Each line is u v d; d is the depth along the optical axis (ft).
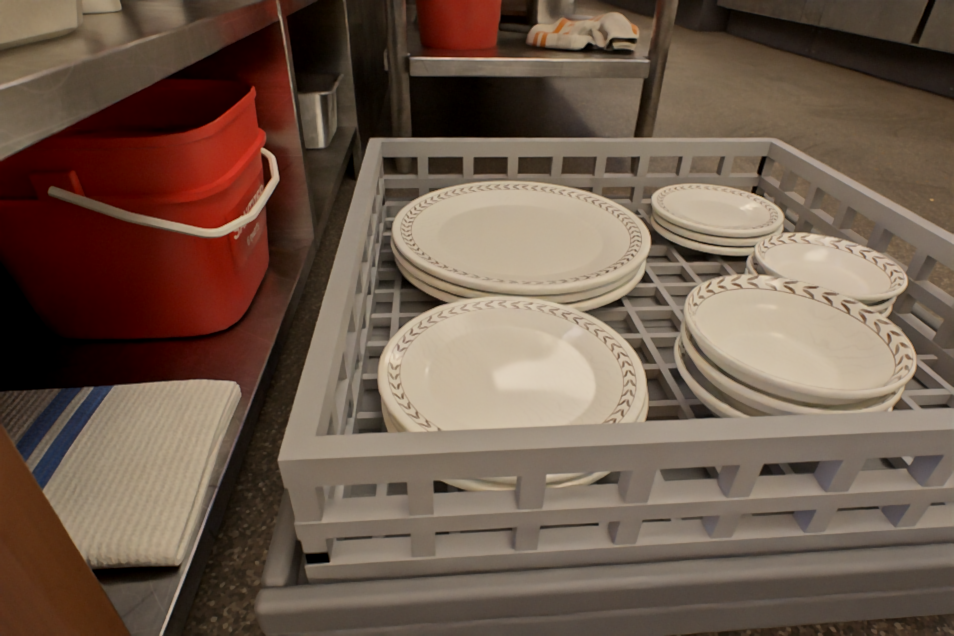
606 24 4.085
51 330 1.660
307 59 3.466
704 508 0.955
